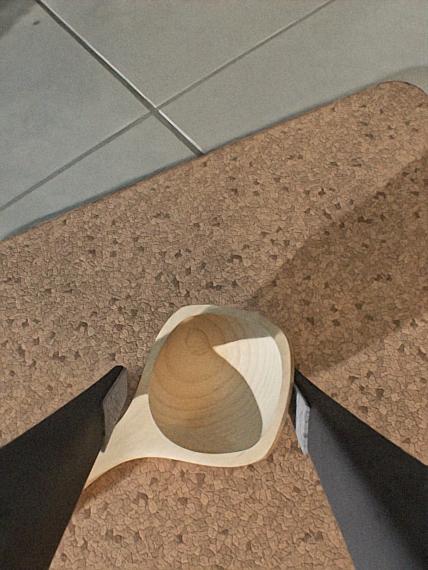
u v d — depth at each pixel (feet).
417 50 0.806
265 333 0.483
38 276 0.667
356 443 0.332
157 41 0.883
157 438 0.496
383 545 0.239
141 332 0.614
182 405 0.537
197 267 0.648
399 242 0.634
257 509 0.511
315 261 0.634
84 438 0.362
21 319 0.640
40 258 0.680
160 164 0.752
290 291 0.618
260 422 0.488
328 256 0.635
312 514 0.503
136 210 0.699
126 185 0.740
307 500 0.510
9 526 0.234
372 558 0.251
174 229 0.678
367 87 0.779
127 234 0.682
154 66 0.853
